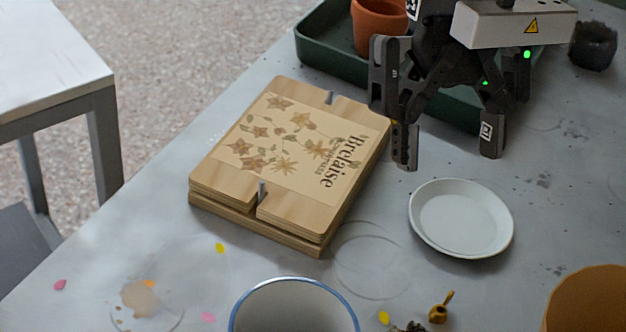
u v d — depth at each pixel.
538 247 0.650
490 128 0.561
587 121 0.799
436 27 0.518
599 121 0.799
